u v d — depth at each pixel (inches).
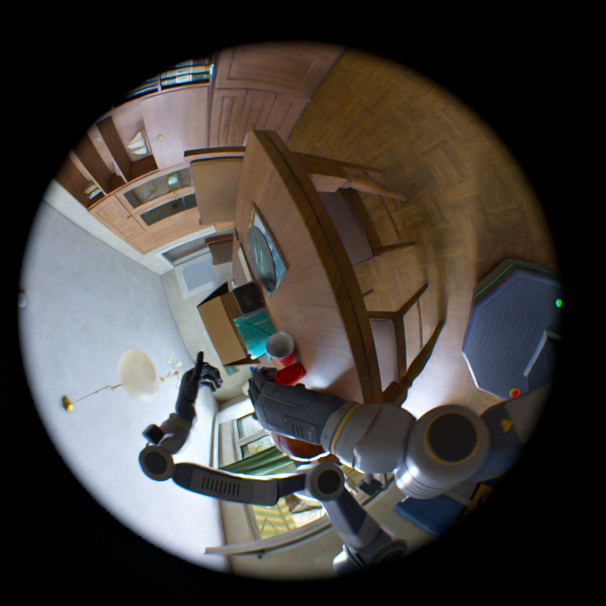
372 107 8.93
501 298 6.38
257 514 38.18
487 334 8.83
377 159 18.01
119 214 26.81
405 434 2.52
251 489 4.94
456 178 8.33
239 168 11.84
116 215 25.89
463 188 8.33
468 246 12.51
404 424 2.83
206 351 147.00
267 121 21.14
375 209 26.09
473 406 14.18
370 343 8.34
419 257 22.56
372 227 16.48
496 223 6.08
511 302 5.06
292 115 20.21
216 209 18.62
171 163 24.41
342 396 10.88
